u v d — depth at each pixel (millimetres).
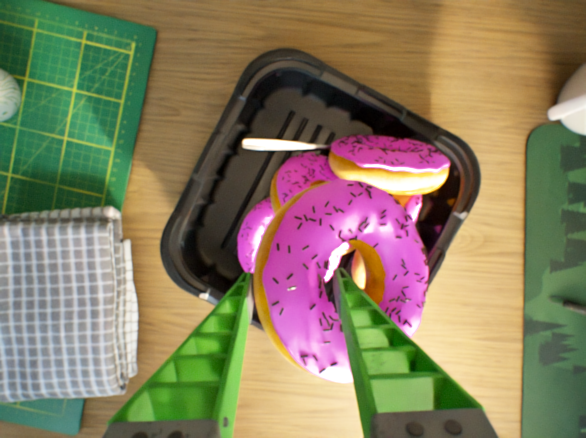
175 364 134
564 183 415
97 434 433
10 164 401
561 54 405
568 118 380
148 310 421
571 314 428
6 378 353
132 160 407
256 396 433
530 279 424
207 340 147
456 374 435
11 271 350
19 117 397
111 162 403
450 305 427
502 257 424
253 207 413
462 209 368
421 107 408
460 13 400
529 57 405
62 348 349
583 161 413
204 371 135
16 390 354
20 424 430
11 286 349
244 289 179
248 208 413
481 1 399
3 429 430
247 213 413
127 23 390
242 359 155
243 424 435
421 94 406
